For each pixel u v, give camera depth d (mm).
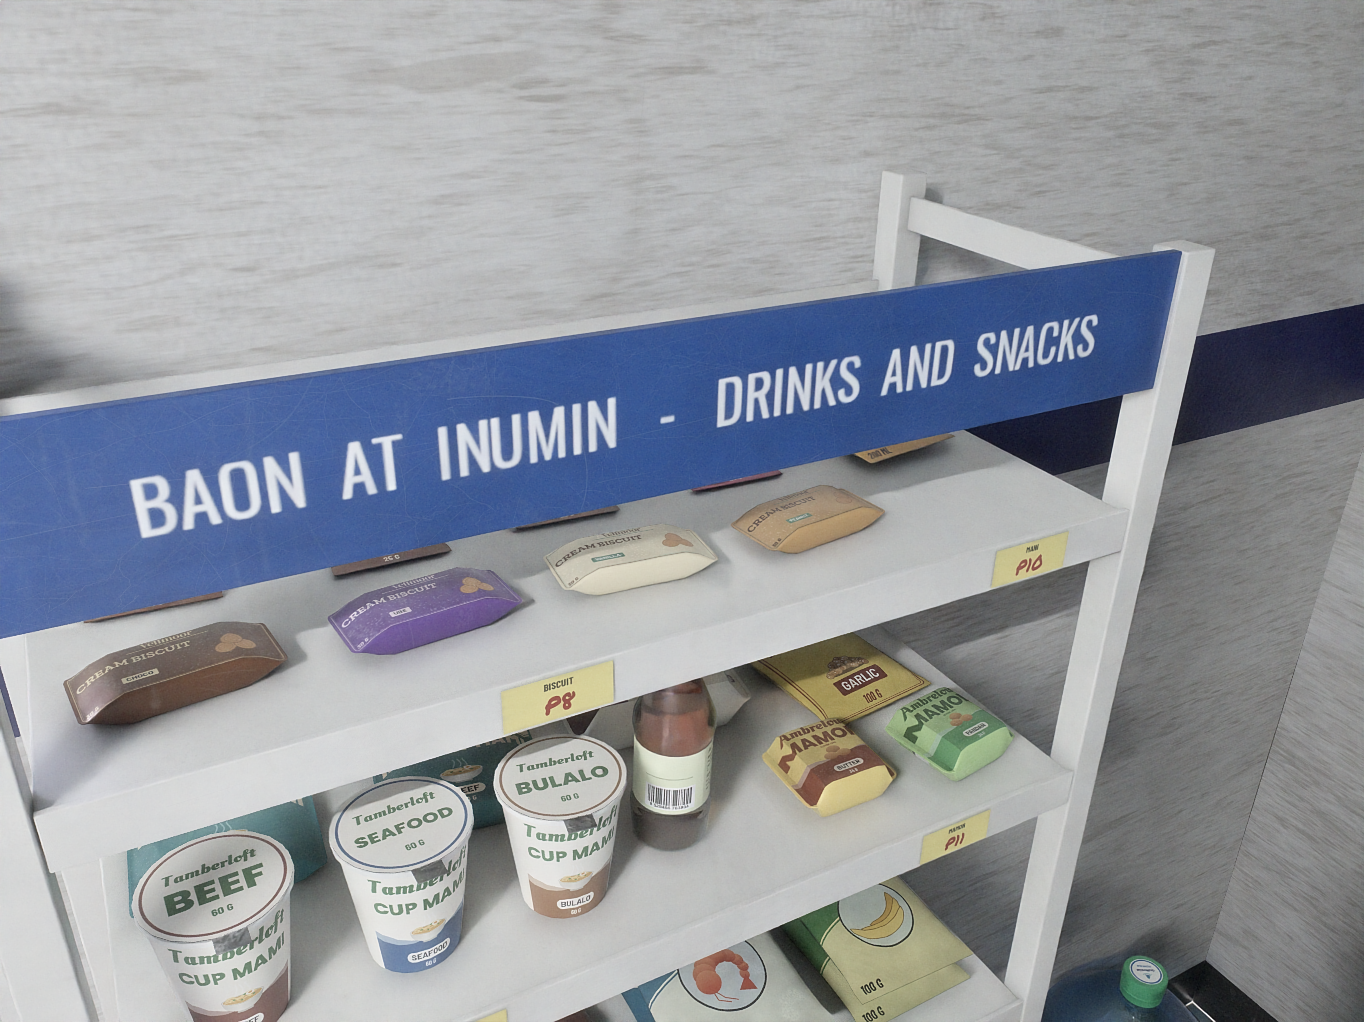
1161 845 1873
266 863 721
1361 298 1523
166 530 520
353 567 763
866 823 918
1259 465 1564
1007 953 1768
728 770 973
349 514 561
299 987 764
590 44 883
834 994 1107
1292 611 1770
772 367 651
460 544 802
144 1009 746
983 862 1629
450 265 900
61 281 774
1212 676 1732
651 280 992
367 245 863
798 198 1031
